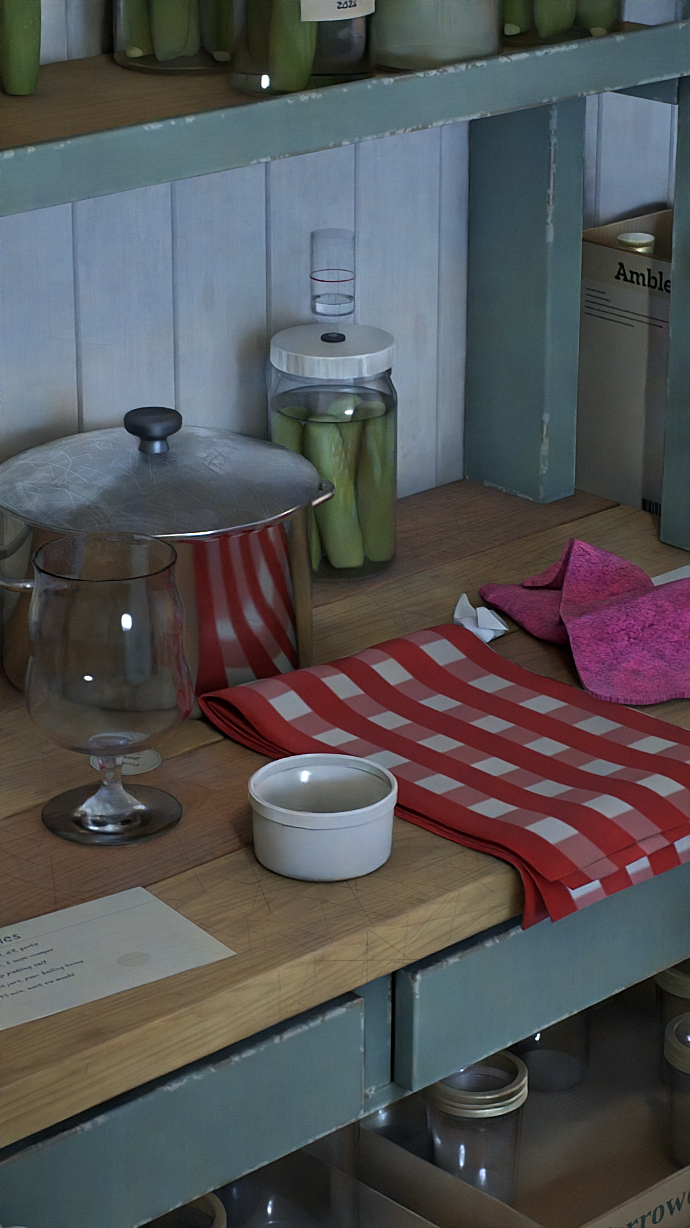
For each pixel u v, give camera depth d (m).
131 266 2.152
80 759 1.934
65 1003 1.635
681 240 2.217
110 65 2.043
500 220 2.348
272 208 2.231
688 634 2.054
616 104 2.462
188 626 1.964
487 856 1.805
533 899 1.792
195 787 1.895
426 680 2.031
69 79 1.999
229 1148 1.700
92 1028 1.610
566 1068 2.320
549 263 2.322
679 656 2.046
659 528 2.341
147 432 2.004
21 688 2.027
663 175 2.526
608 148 2.469
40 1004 1.633
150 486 1.973
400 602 2.193
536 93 2.013
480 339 2.397
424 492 2.418
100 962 1.678
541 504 2.392
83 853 1.807
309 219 2.260
